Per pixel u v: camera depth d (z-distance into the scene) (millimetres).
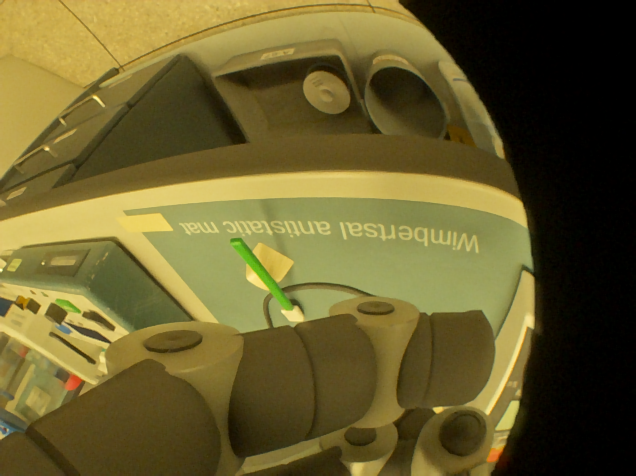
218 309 337
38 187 632
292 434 50
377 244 157
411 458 52
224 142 915
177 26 851
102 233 312
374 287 188
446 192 100
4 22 990
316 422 51
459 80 256
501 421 95
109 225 292
